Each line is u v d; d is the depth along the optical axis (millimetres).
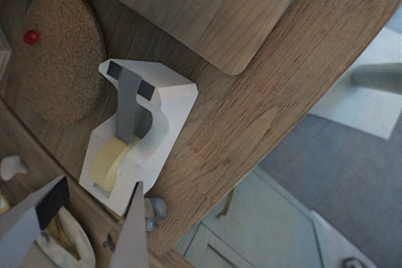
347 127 983
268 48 198
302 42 187
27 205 92
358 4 163
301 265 632
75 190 347
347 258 842
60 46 259
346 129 987
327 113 986
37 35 259
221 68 196
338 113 970
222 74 218
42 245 403
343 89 935
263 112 216
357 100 927
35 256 437
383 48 830
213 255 466
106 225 345
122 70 157
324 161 1062
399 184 963
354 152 1002
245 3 174
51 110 295
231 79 217
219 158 246
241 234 568
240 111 223
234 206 664
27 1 275
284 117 211
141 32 233
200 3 185
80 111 277
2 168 354
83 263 388
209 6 184
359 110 935
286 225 772
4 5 295
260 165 1177
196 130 245
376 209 1034
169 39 226
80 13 236
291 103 205
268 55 200
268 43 197
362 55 869
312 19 179
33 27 266
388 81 592
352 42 173
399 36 789
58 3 243
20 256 80
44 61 275
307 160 1088
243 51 186
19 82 324
